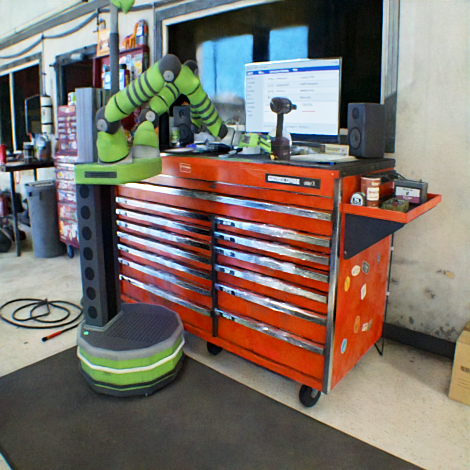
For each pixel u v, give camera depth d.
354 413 2.078
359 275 2.092
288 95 2.585
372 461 1.748
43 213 4.356
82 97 2.059
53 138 5.562
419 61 2.410
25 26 5.575
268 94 2.681
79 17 4.748
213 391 2.267
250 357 2.276
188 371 2.452
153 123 2.317
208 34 5.090
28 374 2.342
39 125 8.983
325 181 1.808
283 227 2.137
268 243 2.083
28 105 8.712
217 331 2.450
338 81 2.351
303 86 2.506
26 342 2.710
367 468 1.711
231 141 1.954
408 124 2.518
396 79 2.509
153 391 2.184
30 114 8.779
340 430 1.955
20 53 5.908
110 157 1.916
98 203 2.178
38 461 1.710
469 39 2.203
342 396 2.220
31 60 5.700
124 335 2.237
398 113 2.549
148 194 2.689
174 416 2.056
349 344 2.112
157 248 2.657
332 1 4.428
